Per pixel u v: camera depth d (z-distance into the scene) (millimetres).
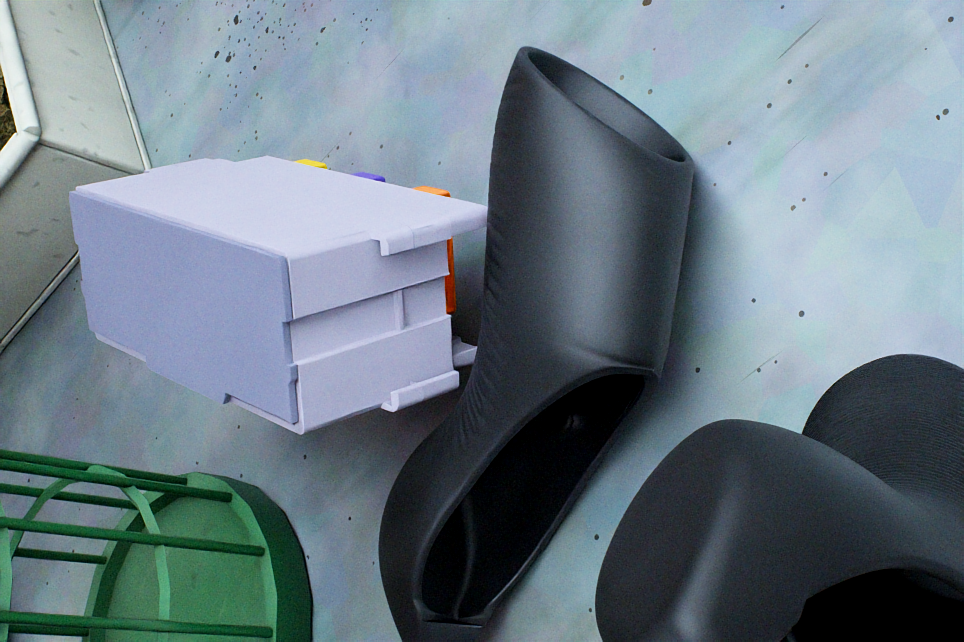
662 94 306
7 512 449
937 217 257
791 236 277
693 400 284
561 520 297
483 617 296
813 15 284
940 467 209
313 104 387
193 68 430
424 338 290
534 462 303
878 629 227
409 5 369
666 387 289
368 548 338
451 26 356
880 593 239
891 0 273
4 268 441
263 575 342
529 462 304
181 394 400
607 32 320
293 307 267
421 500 284
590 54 322
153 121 439
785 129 283
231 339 283
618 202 265
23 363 462
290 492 360
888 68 270
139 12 458
